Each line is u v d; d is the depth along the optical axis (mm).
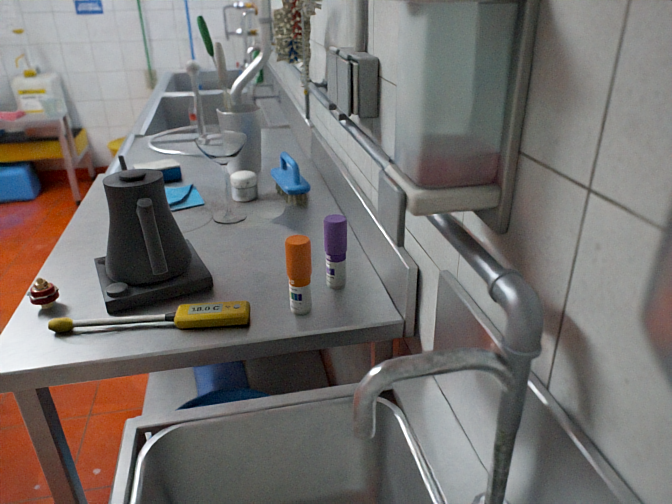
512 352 416
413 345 847
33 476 1639
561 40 399
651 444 351
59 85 3748
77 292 897
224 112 1427
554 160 424
